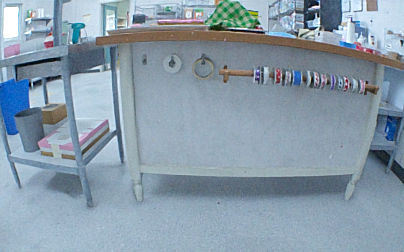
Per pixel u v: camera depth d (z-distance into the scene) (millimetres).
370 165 1700
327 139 1167
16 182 1294
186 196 1420
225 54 1038
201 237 1106
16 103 2147
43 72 1134
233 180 1586
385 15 1529
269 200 1376
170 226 1173
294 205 1317
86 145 1325
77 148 1116
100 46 1158
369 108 1078
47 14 5278
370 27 1855
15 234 922
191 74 1080
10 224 978
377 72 980
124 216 1220
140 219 1209
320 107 1105
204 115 1150
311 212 1243
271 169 1224
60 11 816
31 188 1341
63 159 1228
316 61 1021
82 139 1281
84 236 1038
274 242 1055
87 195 1224
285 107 1116
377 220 1079
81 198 1326
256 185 1528
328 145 1180
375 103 1045
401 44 1197
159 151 1233
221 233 1132
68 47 869
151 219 1215
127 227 1142
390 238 915
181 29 920
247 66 1054
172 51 1043
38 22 4976
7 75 4200
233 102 1120
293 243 1035
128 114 1134
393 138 1523
